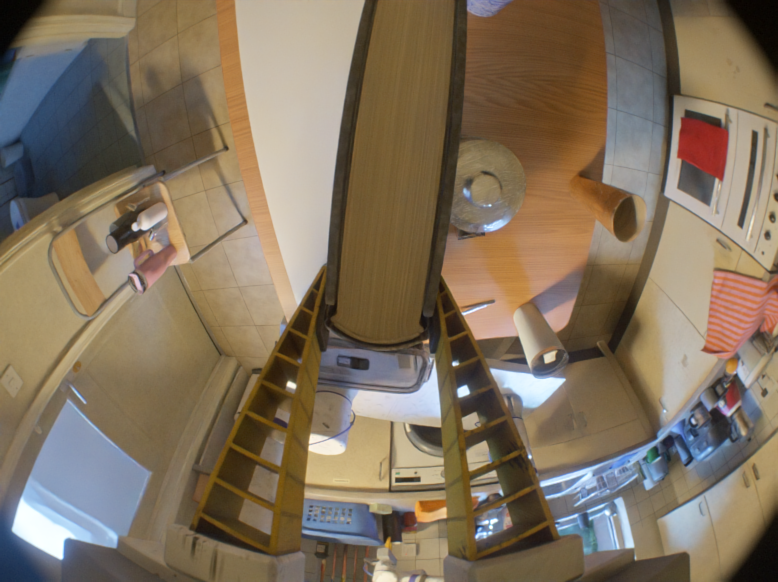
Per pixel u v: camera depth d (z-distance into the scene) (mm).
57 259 585
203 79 890
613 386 1409
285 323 914
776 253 299
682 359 920
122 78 773
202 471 1208
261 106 411
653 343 1185
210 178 1187
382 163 81
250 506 488
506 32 317
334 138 451
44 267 517
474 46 342
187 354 1559
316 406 852
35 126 694
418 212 85
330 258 86
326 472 1270
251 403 66
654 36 543
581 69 331
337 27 331
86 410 706
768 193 278
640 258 1332
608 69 766
